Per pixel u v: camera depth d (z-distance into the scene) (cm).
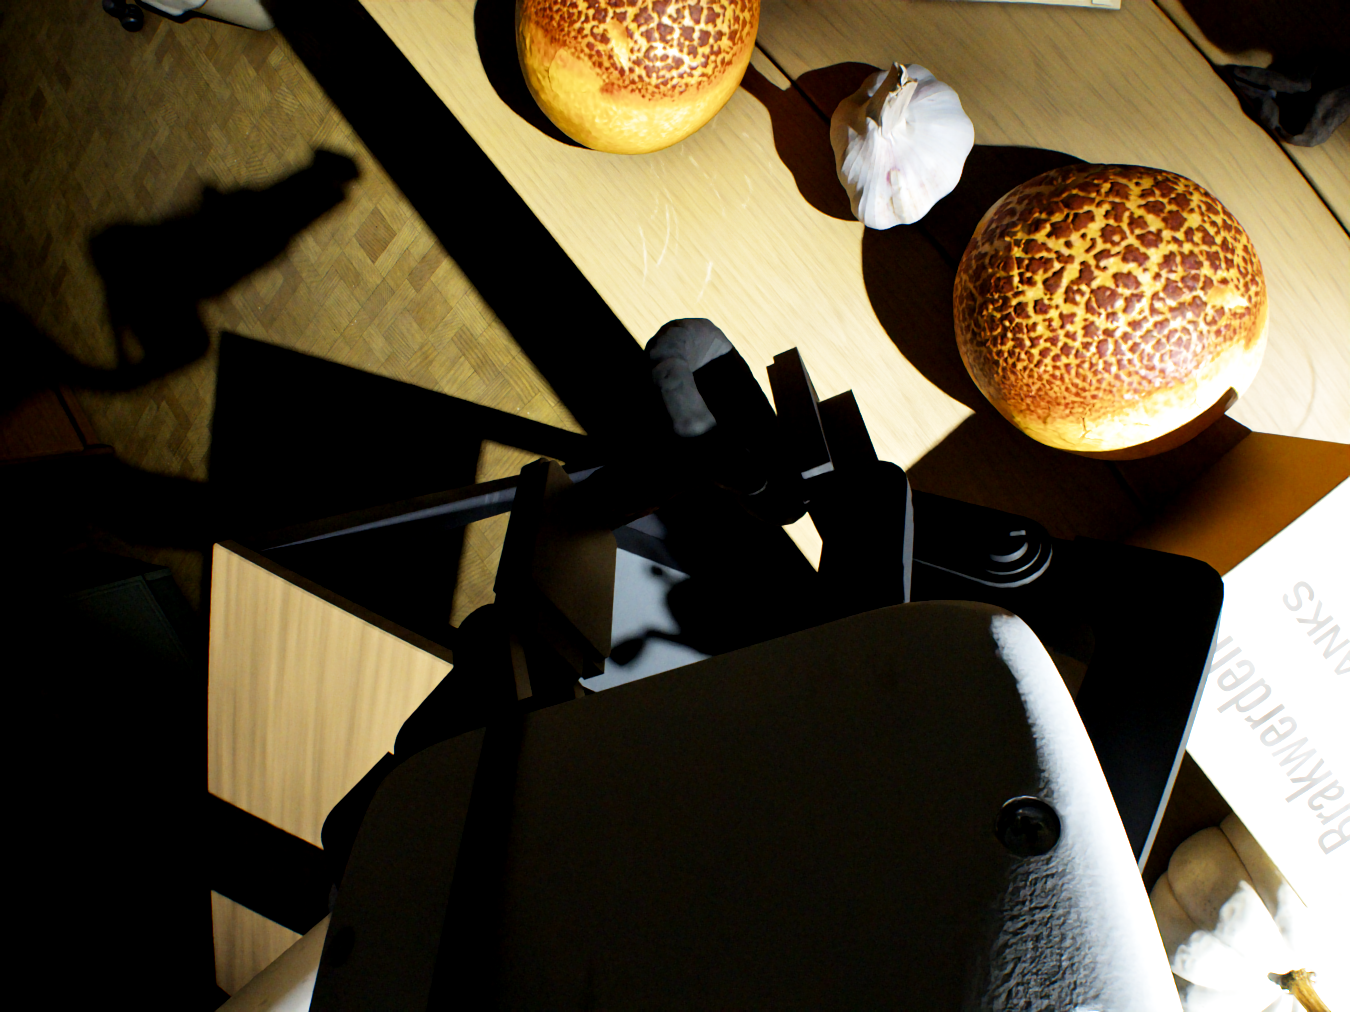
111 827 137.1
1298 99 22.1
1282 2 21.6
